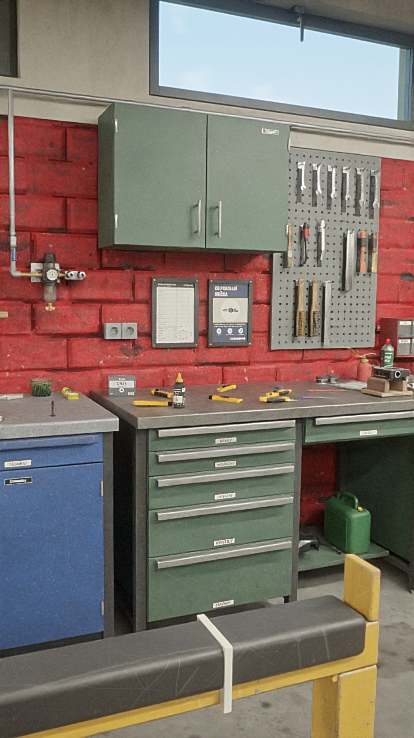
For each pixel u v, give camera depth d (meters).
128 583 2.637
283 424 2.508
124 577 2.689
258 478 2.528
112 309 2.943
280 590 2.620
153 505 2.369
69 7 2.730
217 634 0.314
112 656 0.295
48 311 2.832
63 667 0.285
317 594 2.932
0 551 2.179
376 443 3.212
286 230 2.932
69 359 2.898
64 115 2.768
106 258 2.906
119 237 2.647
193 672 0.297
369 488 3.273
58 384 2.881
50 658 0.292
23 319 2.792
